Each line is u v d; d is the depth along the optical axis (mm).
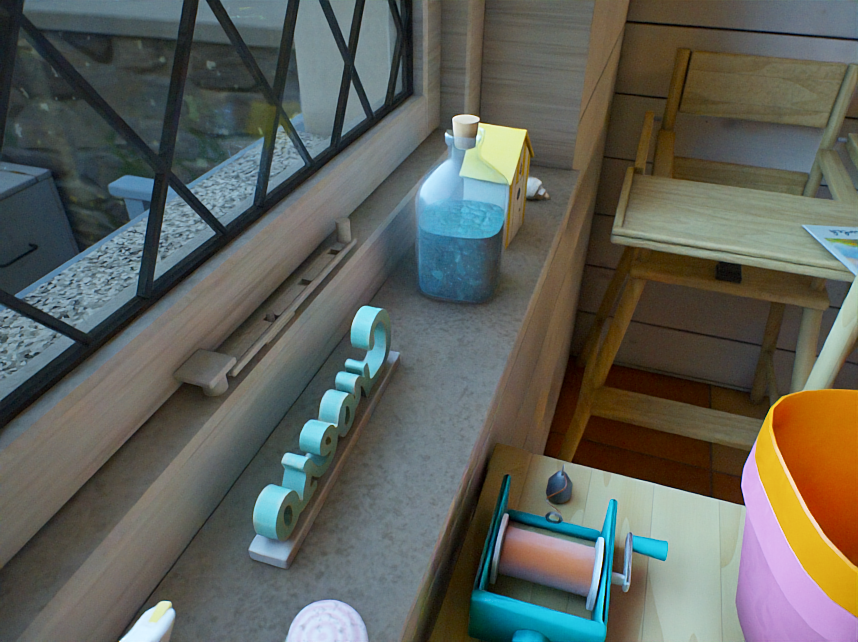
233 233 447
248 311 456
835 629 325
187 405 392
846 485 439
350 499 405
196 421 381
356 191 594
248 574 362
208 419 382
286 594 352
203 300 403
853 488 439
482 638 447
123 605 332
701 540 517
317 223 532
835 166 1138
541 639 417
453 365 513
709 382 1775
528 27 755
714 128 1403
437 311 575
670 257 1199
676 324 1708
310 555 372
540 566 453
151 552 346
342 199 569
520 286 609
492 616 426
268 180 480
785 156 1387
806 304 1096
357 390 443
